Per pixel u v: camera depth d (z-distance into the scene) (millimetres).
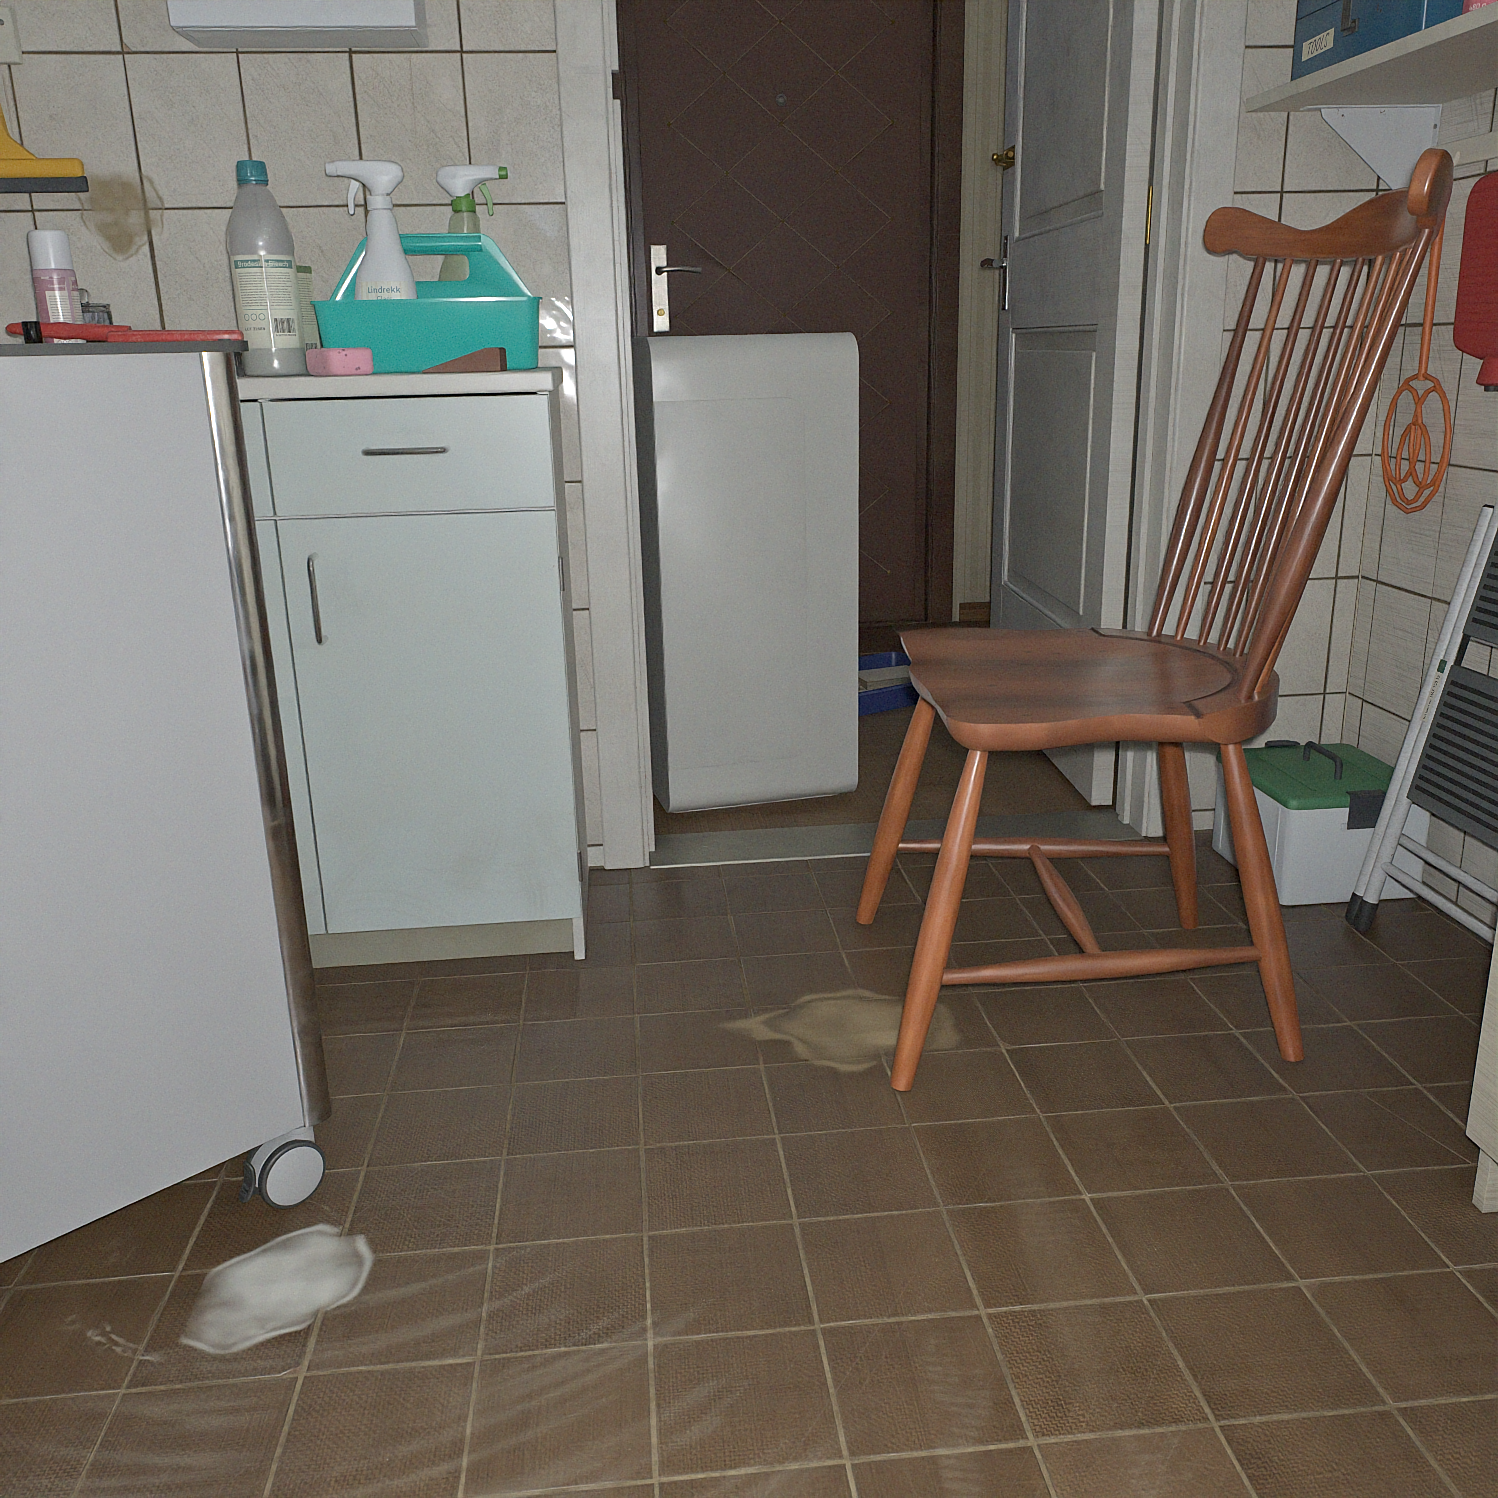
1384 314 1490
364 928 1888
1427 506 2088
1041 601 2852
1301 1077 1602
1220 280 2108
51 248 1698
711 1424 1110
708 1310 1240
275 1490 1056
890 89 3796
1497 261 1839
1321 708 2350
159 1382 1171
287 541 1727
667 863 2299
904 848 1989
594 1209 1389
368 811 1841
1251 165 2078
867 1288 1264
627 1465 1072
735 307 3918
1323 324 1660
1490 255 1850
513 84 1942
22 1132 1183
